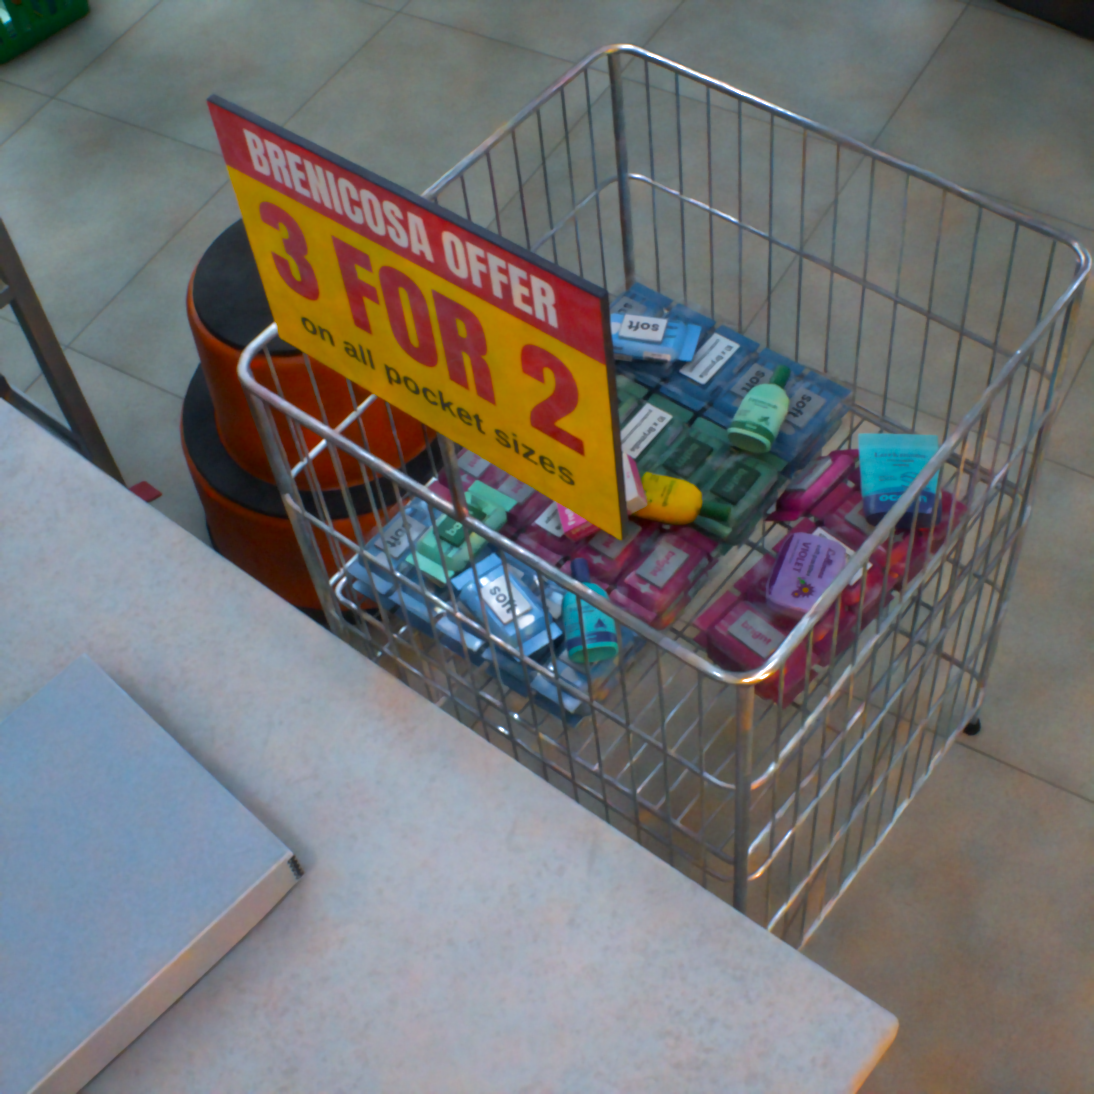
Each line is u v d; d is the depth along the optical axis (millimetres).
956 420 2173
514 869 1023
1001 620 1657
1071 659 1939
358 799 1062
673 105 2608
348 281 1018
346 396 1824
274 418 1845
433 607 1459
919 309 1462
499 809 1049
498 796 1055
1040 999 1693
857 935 1757
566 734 1334
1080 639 1955
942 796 1848
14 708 1125
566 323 882
